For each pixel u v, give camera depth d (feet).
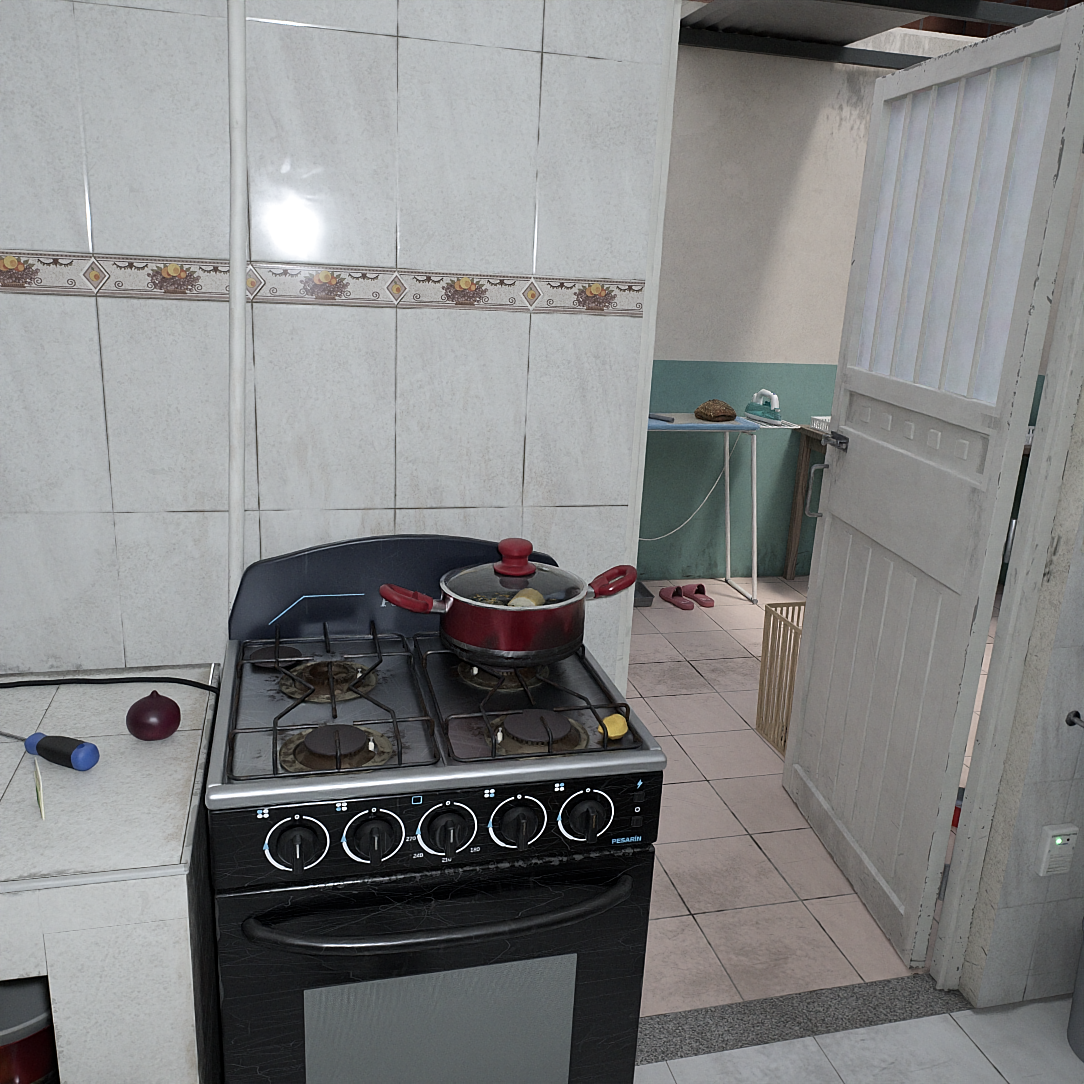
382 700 4.226
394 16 4.267
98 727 4.196
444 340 4.724
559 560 5.210
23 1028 4.933
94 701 4.427
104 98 4.084
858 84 14.634
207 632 4.845
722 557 16.379
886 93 7.881
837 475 8.709
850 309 8.484
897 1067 6.486
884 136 8.024
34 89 4.013
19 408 4.342
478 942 3.641
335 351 4.611
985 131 6.583
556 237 4.716
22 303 4.226
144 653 4.796
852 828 8.460
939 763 6.971
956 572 6.785
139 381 4.434
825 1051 6.587
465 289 4.679
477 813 3.673
